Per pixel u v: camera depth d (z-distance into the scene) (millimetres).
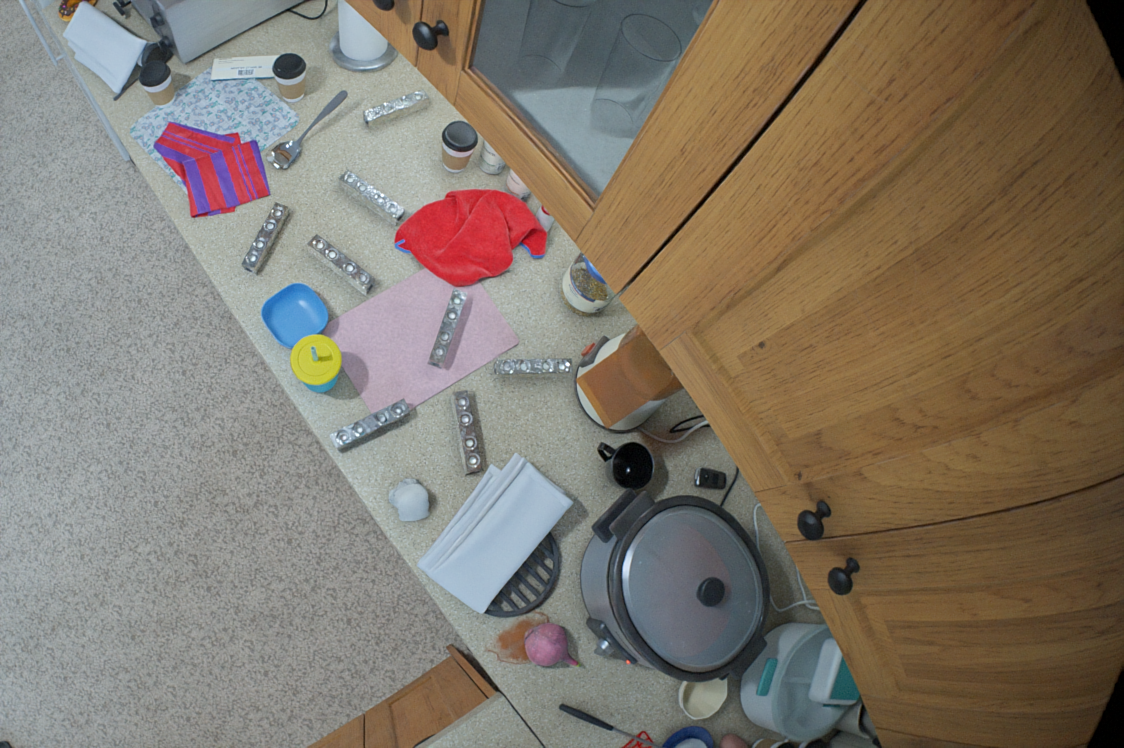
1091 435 175
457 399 1133
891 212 304
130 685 1874
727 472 1127
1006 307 235
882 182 298
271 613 1940
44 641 1901
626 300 668
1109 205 114
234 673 1892
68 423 2079
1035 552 248
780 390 507
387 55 1330
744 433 593
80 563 1969
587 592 1014
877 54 242
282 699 1873
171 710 1857
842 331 399
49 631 1910
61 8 1365
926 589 407
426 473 1132
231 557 1981
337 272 1212
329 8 1382
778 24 297
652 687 1033
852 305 376
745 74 350
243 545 1990
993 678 310
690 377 635
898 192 291
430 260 1214
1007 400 262
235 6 1259
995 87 175
